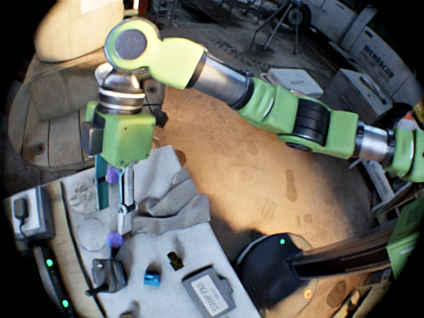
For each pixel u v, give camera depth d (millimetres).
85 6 281
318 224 1354
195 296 320
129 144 218
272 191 1399
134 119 212
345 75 1518
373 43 2364
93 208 351
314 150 323
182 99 1629
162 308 300
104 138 214
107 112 205
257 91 264
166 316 292
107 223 362
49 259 238
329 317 930
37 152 406
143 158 250
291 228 1281
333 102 1759
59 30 285
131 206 266
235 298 347
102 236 343
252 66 2242
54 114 469
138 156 240
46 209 286
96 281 209
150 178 444
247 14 3634
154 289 319
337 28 2909
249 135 1617
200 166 1349
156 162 469
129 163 231
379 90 1797
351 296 1003
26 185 782
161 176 455
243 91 264
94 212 363
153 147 1280
